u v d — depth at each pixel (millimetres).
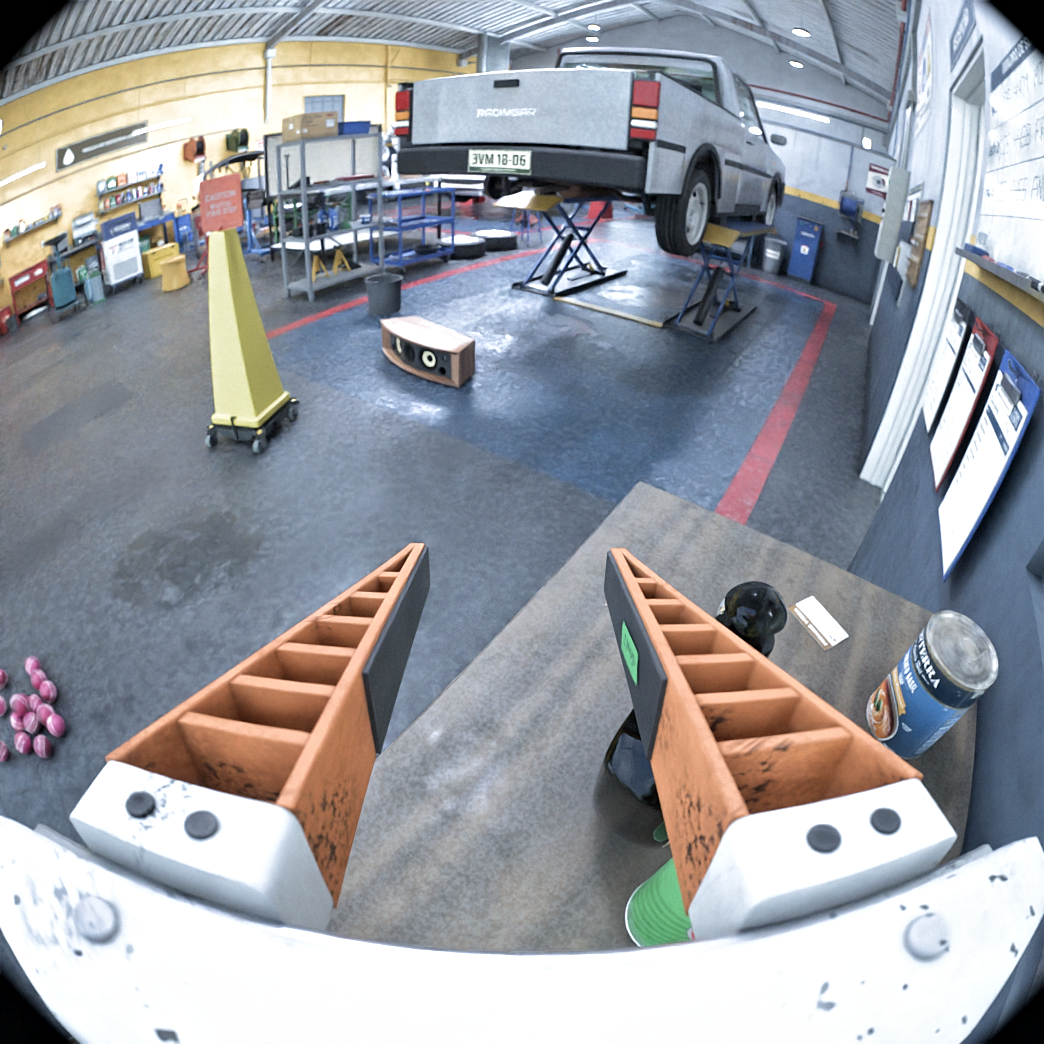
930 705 334
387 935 271
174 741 62
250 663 80
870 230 5624
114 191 6116
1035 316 509
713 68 2552
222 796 50
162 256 5937
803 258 6229
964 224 1468
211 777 66
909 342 1942
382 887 299
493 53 10221
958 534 649
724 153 2751
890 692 383
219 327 2043
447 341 2850
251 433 2302
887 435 2235
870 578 1327
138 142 5927
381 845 324
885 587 1119
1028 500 470
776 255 6392
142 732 58
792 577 558
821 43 6118
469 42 10230
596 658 469
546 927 285
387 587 122
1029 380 476
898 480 1397
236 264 1927
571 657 468
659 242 2852
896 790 51
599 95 1931
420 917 285
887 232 3232
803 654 473
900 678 372
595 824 348
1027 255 516
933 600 743
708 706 76
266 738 63
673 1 7399
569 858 327
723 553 584
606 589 144
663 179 2172
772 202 4594
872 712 405
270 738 63
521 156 2288
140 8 3195
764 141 3637
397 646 106
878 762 59
